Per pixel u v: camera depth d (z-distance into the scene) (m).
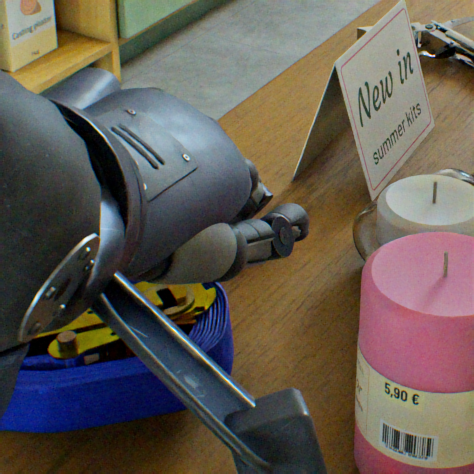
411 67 0.815
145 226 0.409
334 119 0.797
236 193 0.461
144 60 2.722
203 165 0.447
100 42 2.559
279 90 0.878
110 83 0.468
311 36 2.872
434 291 0.516
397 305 0.505
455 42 0.927
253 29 2.888
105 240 0.341
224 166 0.458
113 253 0.341
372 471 0.551
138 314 0.352
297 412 0.332
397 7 0.800
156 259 0.420
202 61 2.733
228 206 0.457
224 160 0.460
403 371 0.513
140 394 0.560
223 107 2.558
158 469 0.560
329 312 0.664
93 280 0.330
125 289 0.354
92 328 0.582
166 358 0.348
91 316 0.588
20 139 0.293
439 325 0.498
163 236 0.417
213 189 0.446
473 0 1.033
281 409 0.336
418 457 0.532
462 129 0.844
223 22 2.912
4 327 0.296
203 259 0.447
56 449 0.568
